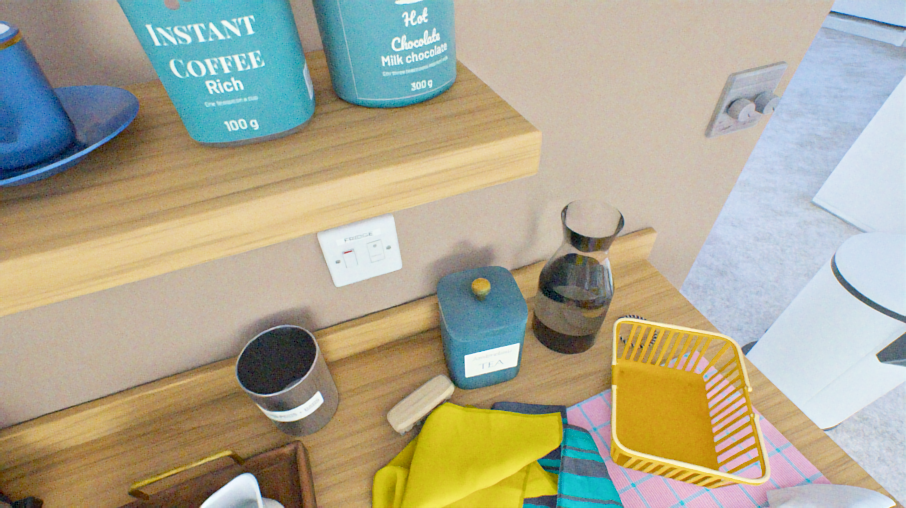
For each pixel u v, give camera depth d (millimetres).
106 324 449
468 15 362
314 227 216
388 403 549
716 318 1675
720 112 537
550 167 514
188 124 223
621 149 534
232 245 207
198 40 191
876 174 1850
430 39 232
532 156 233
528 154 231
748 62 507
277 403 454
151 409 536
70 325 435
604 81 456
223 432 535
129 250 190
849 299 1057
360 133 235
